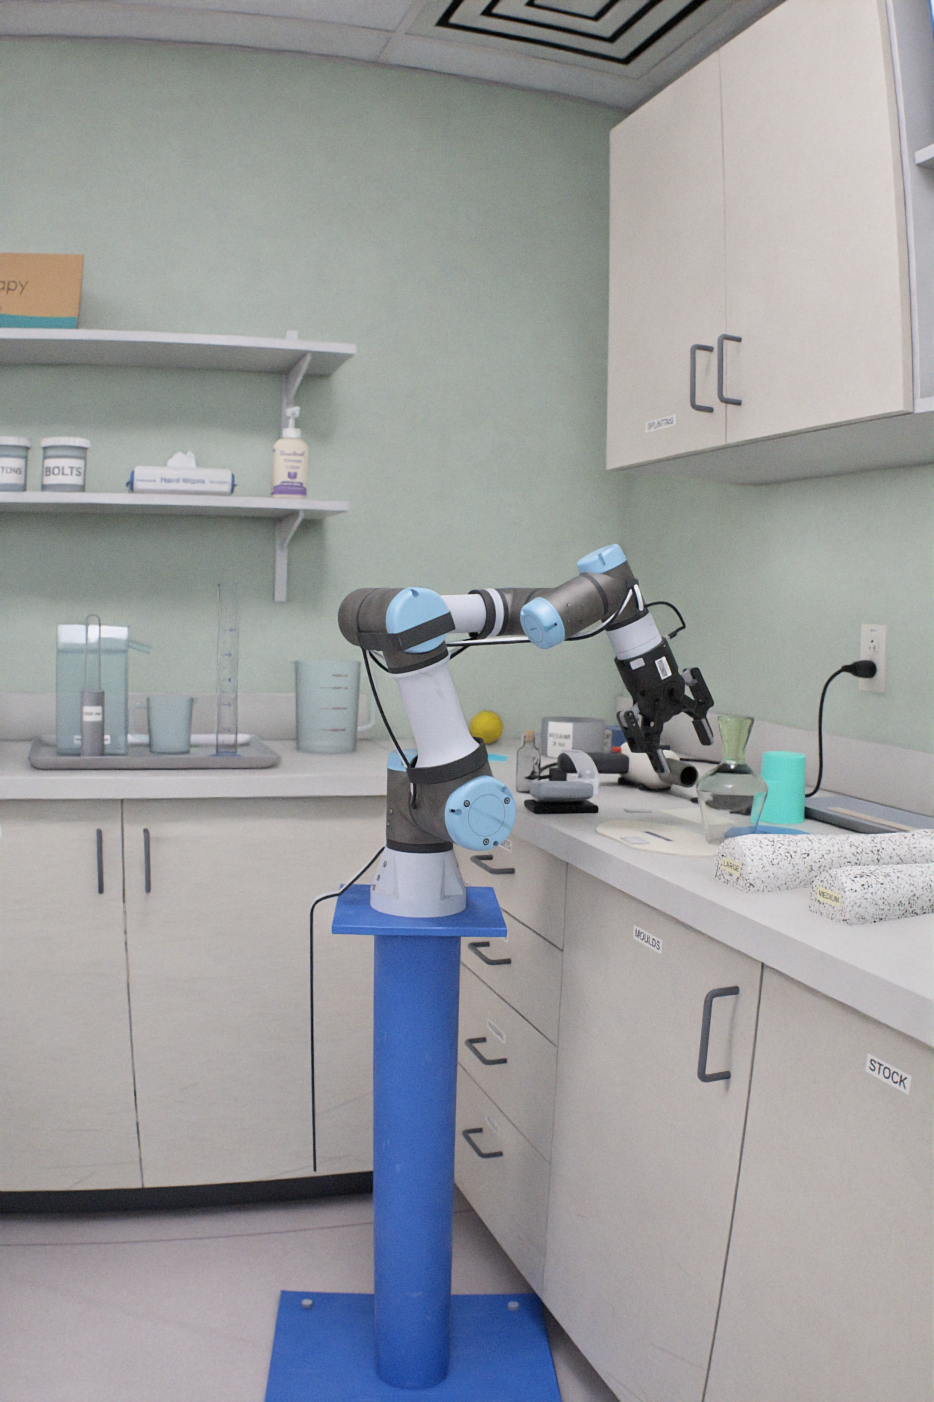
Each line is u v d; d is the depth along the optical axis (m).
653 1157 1.342
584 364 2.652
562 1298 1.590
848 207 1.368
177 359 2.235
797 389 1.511
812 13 1.387
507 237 2.557
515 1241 1.778
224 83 2.289
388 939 1.476
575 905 1.577
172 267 2.304
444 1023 1.490
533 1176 1.708
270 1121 2.036
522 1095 1.756
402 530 2.540
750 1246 1.123
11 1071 1.861
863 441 1.554
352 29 2.201
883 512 1.827
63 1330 1.598
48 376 2.239
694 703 1.505
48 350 2.095
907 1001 0.870
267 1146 2.038
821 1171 1.016
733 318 1.659
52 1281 1.742
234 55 2.288
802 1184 1.044
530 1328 1.713
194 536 2.383
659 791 1.913
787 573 2.104
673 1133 1.297
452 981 1.496
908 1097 0.905
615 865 1.387
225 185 2.321
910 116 1.266
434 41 2.265
